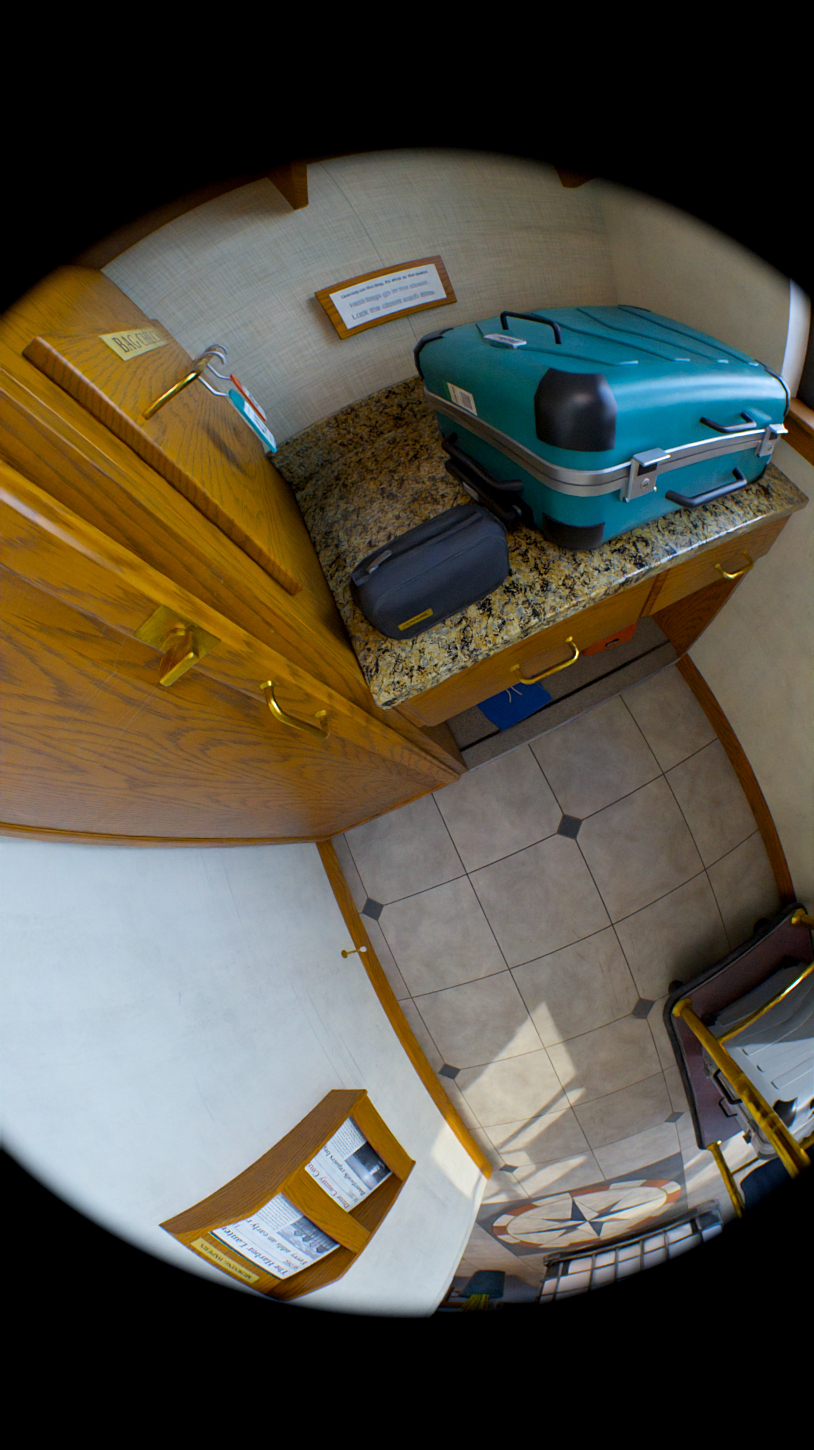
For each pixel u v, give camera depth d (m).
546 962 1.040
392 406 0.523
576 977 0.991
